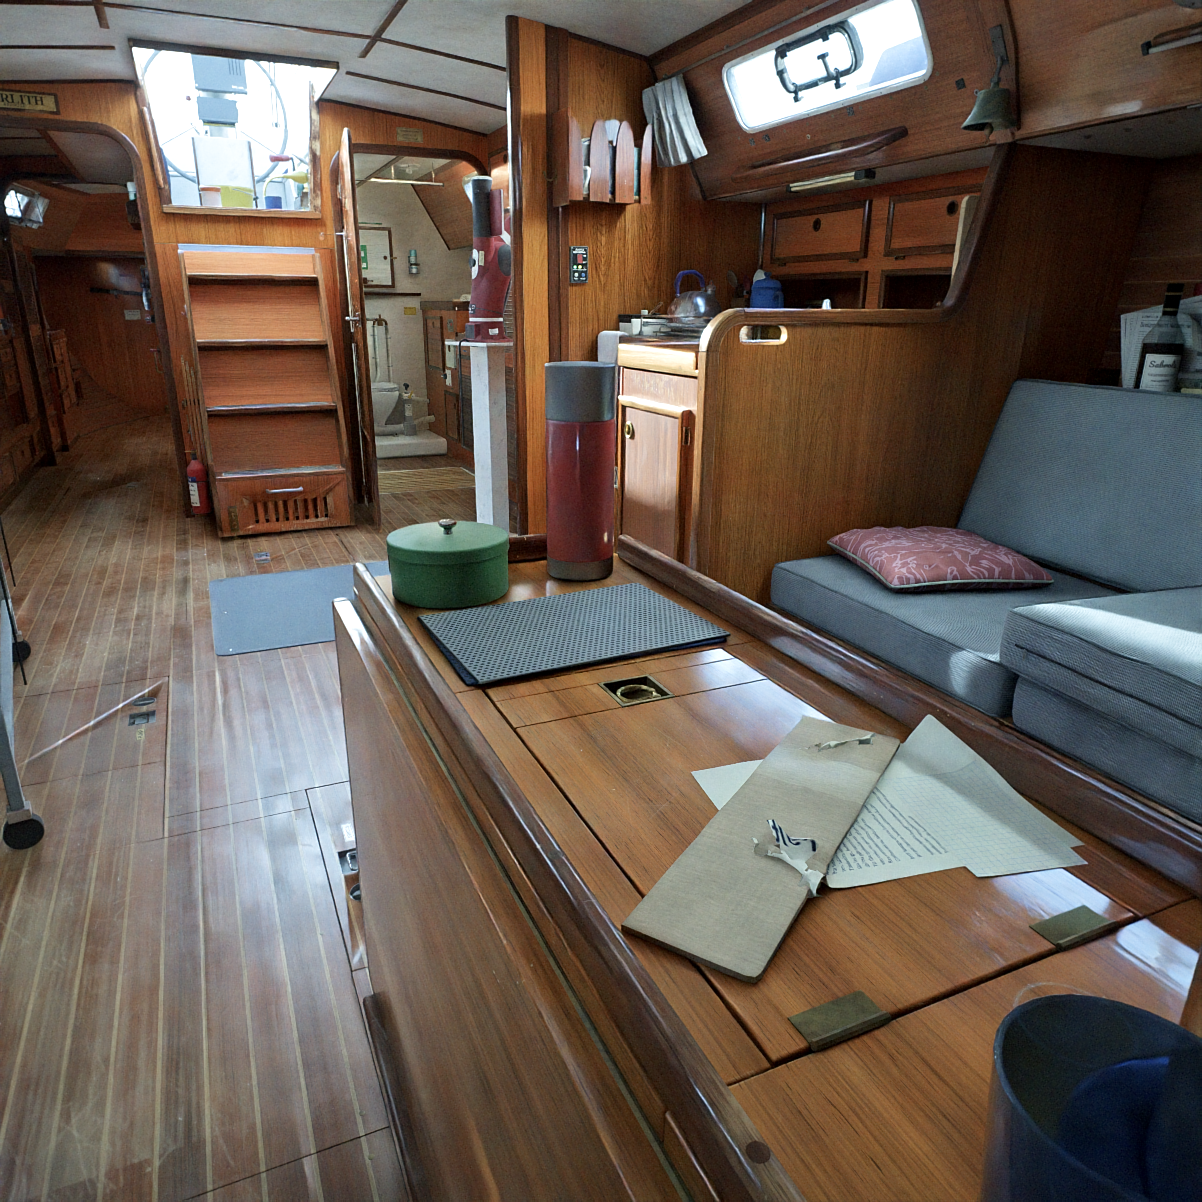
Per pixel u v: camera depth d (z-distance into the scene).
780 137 2.728
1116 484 1.996
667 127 2.969
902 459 2.271
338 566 3.607
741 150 2.926
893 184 2.765
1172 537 1.860
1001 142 2.084
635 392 2.295
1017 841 0.547
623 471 2.393
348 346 4.488
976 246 2.146
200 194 4.961
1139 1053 0.394
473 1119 0.645
